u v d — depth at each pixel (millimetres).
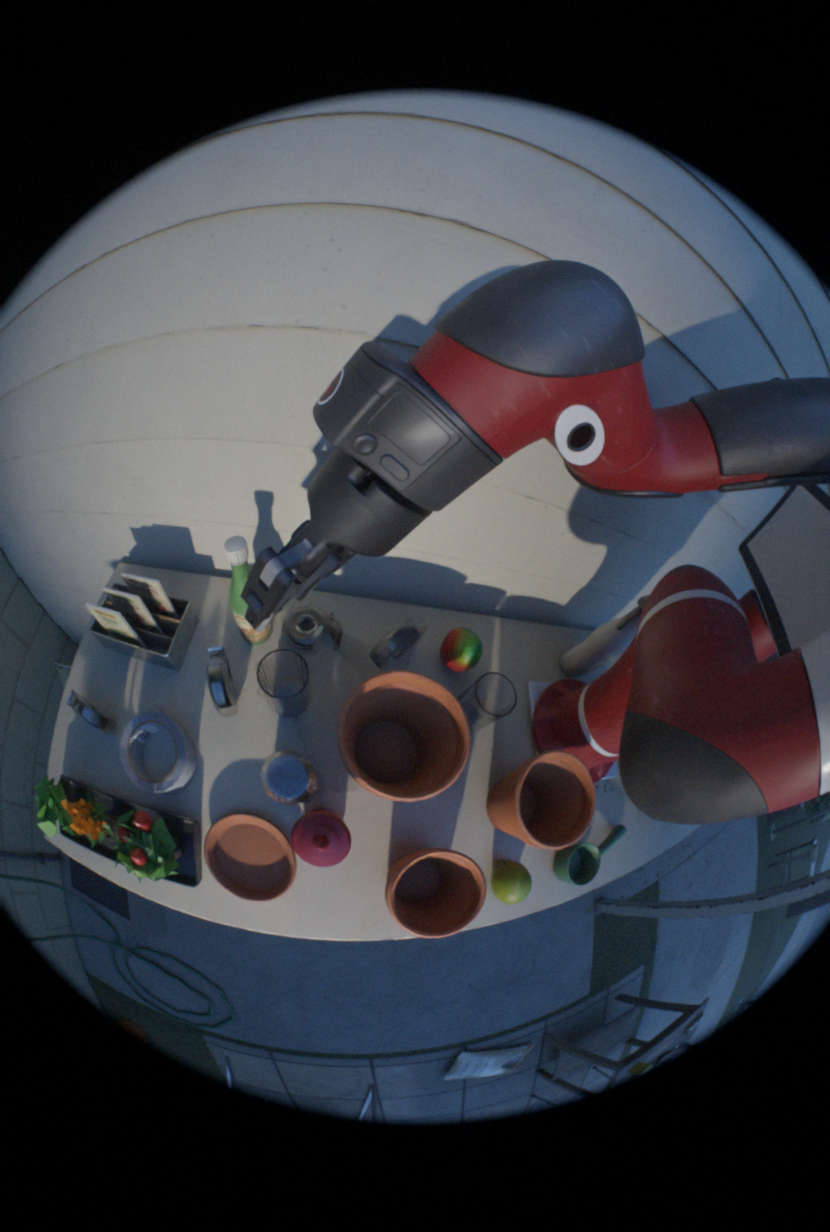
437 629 582
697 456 157
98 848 184
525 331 99
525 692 557
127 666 364
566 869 341
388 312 228
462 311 109
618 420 140
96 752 271
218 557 504
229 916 226
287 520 450
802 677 84
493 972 671
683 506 421
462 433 140
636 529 470
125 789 267
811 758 60
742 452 127
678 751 149
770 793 81
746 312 116
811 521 148
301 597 302
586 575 574
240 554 323
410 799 289
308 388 293
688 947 635
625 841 419
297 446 351
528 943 773
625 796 477
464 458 151
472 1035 412
